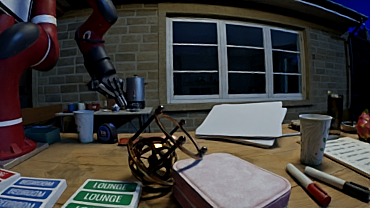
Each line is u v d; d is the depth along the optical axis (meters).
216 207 0.157
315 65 2.698
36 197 0.191
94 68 0.548
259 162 0.375
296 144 0.471
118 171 0.348
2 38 0.287
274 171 0.321
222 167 0.250
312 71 2.686
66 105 2.269
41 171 0.303
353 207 0.158
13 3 0.338
